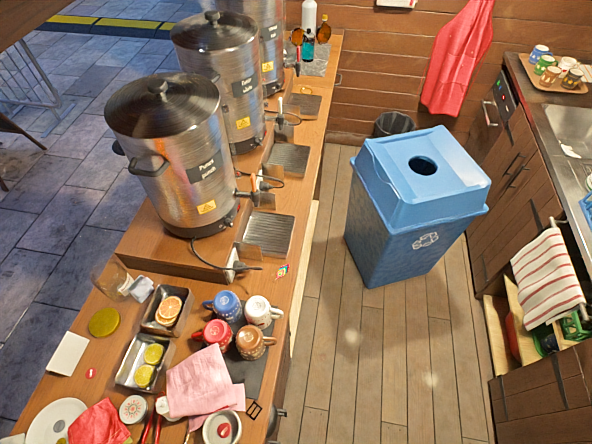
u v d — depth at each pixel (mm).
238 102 1055
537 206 1497
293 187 1280
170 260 974
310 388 1720
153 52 3838
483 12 1814
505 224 1751
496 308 1902
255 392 847
